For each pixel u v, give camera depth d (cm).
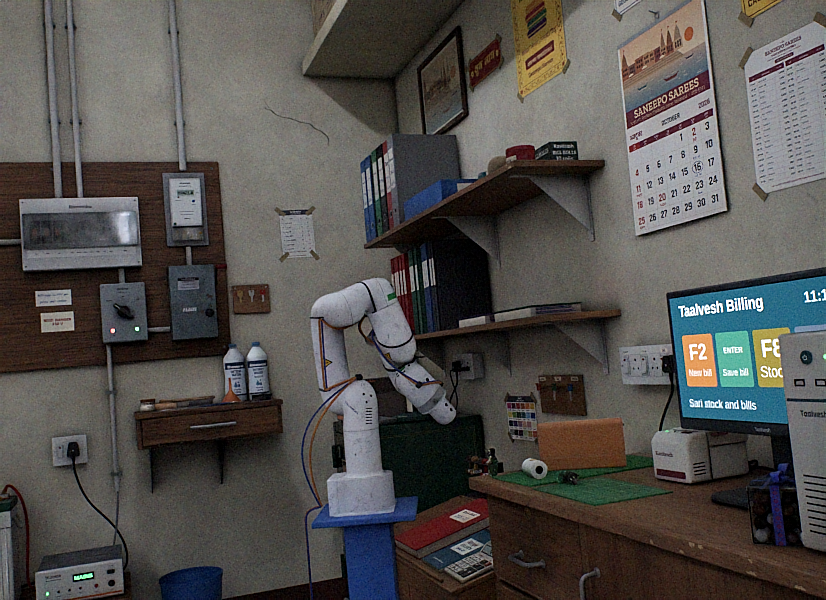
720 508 137.6
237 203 346.0
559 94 240.2
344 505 171.0
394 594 170.4
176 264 333.2
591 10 222.1
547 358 256.2
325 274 356.0
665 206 195.7
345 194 362.7
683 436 162.2
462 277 288.5
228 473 333.7
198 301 326.9
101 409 319.9
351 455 174.5
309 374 349.2
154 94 338.9
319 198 358.5
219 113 347.3
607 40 215.9
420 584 227.8
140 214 330.4
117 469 316.2
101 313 313.9
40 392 313.1
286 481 341.3
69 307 317.9
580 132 230.8
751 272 171.9
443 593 211.2
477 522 239.8
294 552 339.5
